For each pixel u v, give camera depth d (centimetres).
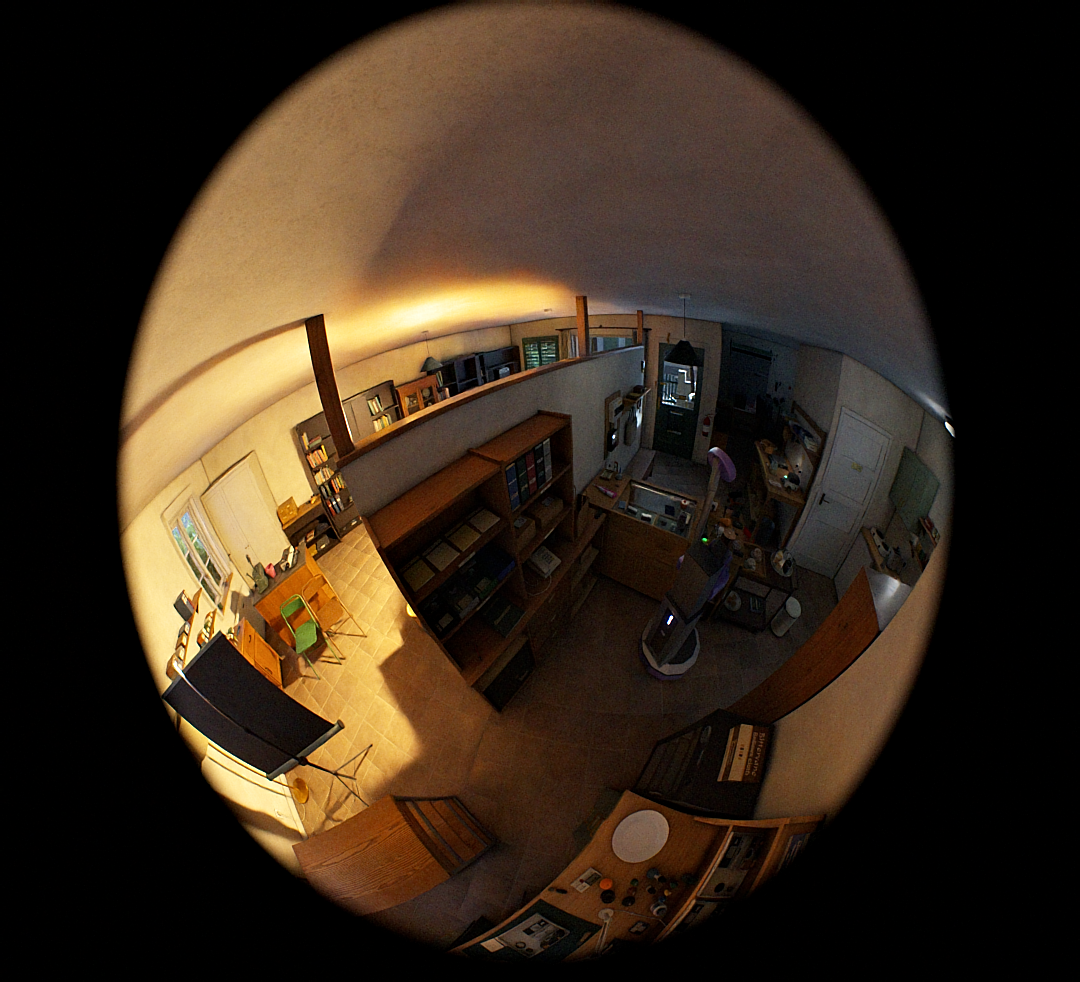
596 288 143.4
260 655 110.2
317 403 301.2
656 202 28.6
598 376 227.9
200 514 94.1
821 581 155.6
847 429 105.4
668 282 102.1
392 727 136.6
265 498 217.0
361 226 23.3
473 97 6.9
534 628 159.2
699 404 397.0
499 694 147.0
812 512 165.5
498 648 130.7
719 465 105.4
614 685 169.5
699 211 26.5
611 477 264.2
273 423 236.4
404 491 100.8
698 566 112.1
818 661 36.0
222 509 139.9
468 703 166.6
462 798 95.0
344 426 73.3
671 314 325.0
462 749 131.3
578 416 212.1
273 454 245.6
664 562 201.2
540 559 181.0
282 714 47.4
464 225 38.4
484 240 49.6
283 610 148.7
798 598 160.7
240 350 29.2
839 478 126.6
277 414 239.9
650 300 188.1
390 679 176.9
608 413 262.4
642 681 166.3
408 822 38.3
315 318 51.9
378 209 21.2
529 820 82.4
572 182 26.1
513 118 11.0
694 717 124.2
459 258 59.1
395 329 167.2
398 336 224.9
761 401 391.5
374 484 88.1
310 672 155.7
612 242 56.0
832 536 144.4
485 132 12.8
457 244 48.1
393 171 14.4
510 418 145.9
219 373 26.4
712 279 74.5
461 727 147.6
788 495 191.9
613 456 310.9
